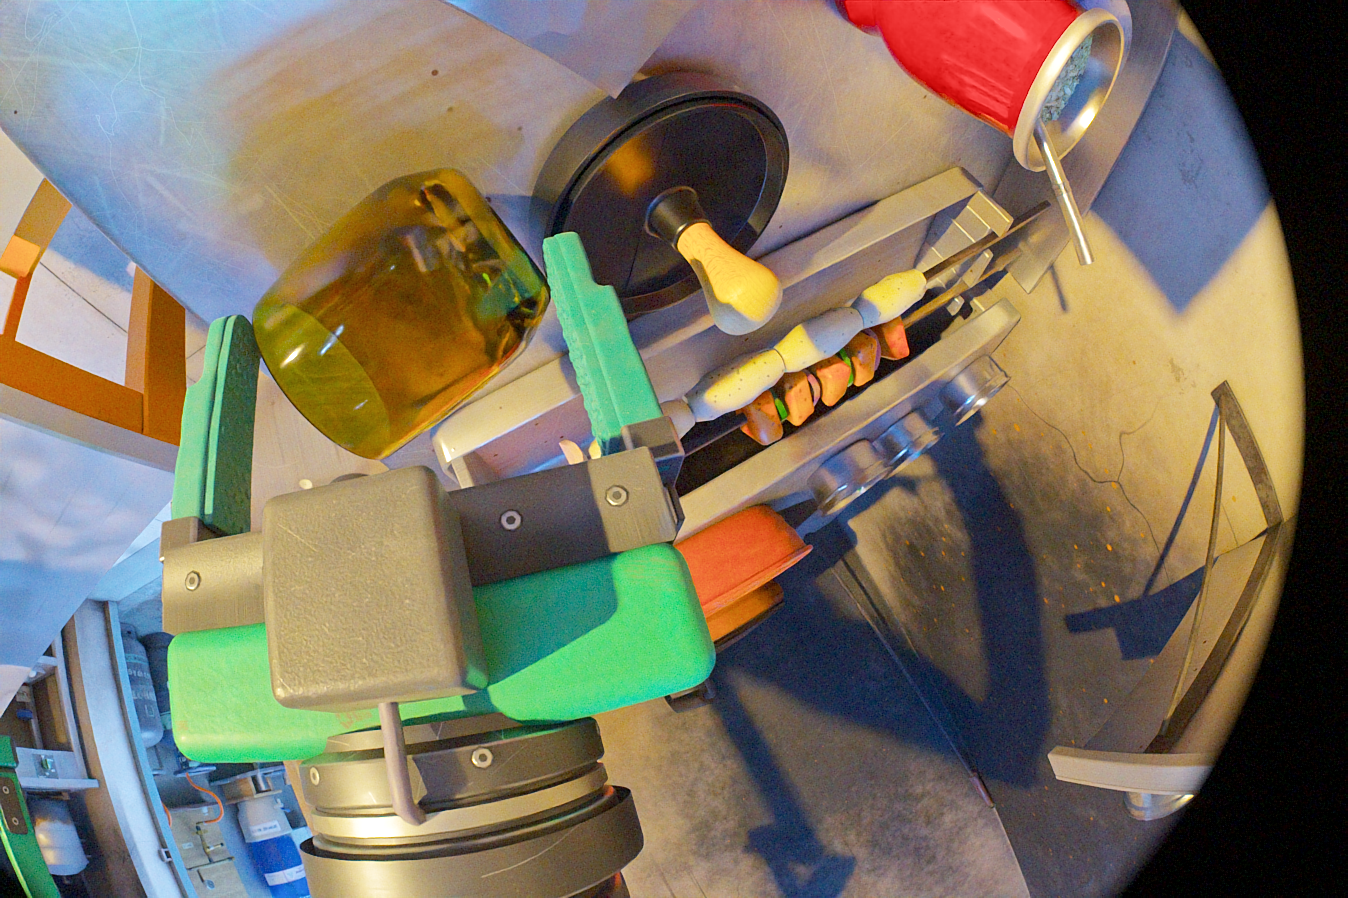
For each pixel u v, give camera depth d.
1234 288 0.198
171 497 0.215
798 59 0.214
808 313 0.439
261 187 0.163
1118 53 0.111
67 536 0.194
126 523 0.212
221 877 1.739
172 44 0.107
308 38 0.130
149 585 1.815
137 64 0.105
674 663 0.089
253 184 0.160
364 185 0.184
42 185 0.528
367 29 0.137
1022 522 0.602
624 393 0.133
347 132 0.163
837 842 0.943
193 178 0.146
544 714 0.087
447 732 0.080
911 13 0.147
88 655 1.510
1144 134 0.233
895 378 0.461
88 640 1.551
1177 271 0.258
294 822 2.545
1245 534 0.224
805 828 0.977
